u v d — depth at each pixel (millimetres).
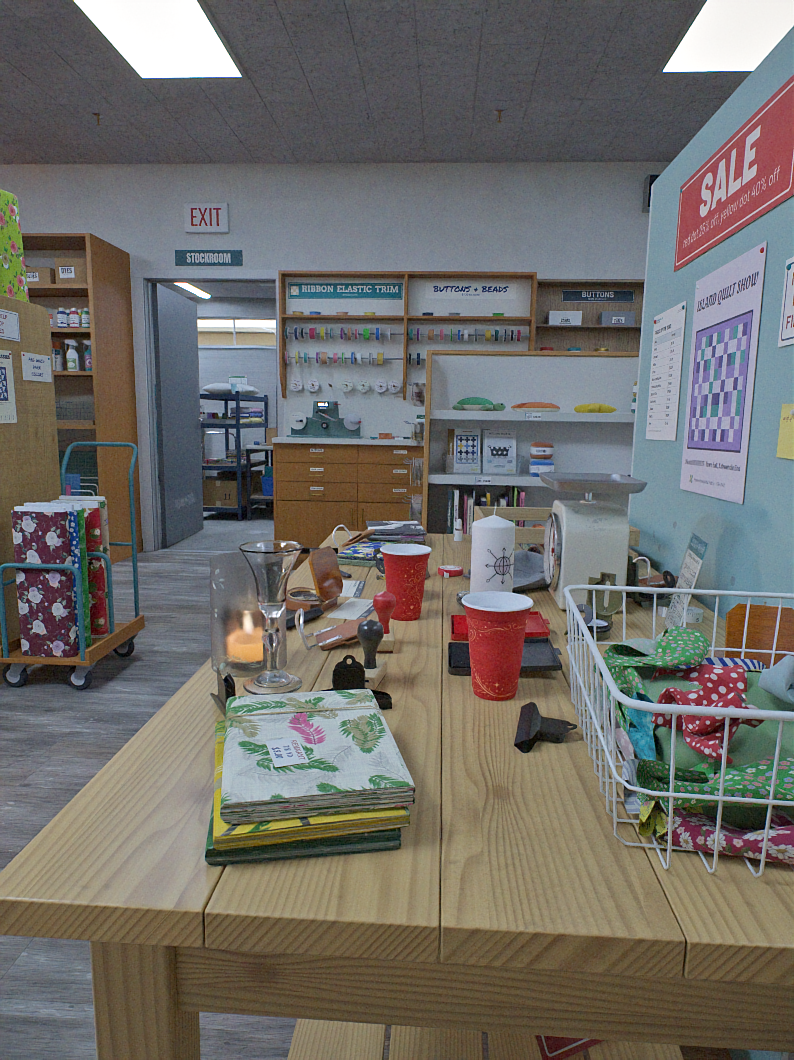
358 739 578
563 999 509
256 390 7773
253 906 450
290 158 4882
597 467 3279
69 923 453
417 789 595
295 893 463
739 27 3156
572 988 507
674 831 511
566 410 3245
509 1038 981
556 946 433
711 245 1284
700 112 4045
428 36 3292
